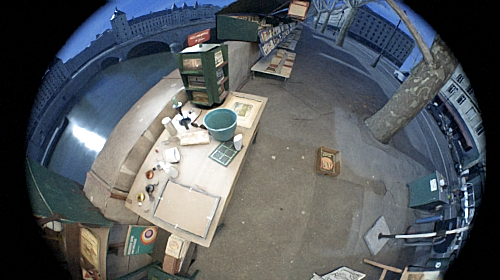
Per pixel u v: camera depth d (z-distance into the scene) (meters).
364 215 1.387
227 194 0.692
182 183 0.677
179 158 0.746
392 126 1.646
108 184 0.499
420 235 0.557
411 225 1.276
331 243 1.221
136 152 0.650
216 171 0.742
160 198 0.622
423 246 0.976
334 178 1.593
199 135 0.817
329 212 1.395
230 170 0.752
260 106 0.992
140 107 0.748
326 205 1.432
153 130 0.748
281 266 1.088
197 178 0.713
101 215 0.387
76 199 0.293
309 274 1.036
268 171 1.562
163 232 0.898
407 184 1.624
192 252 0.859
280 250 1.177
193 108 0.936
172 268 0.660
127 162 0.592
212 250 1.119
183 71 0.598
